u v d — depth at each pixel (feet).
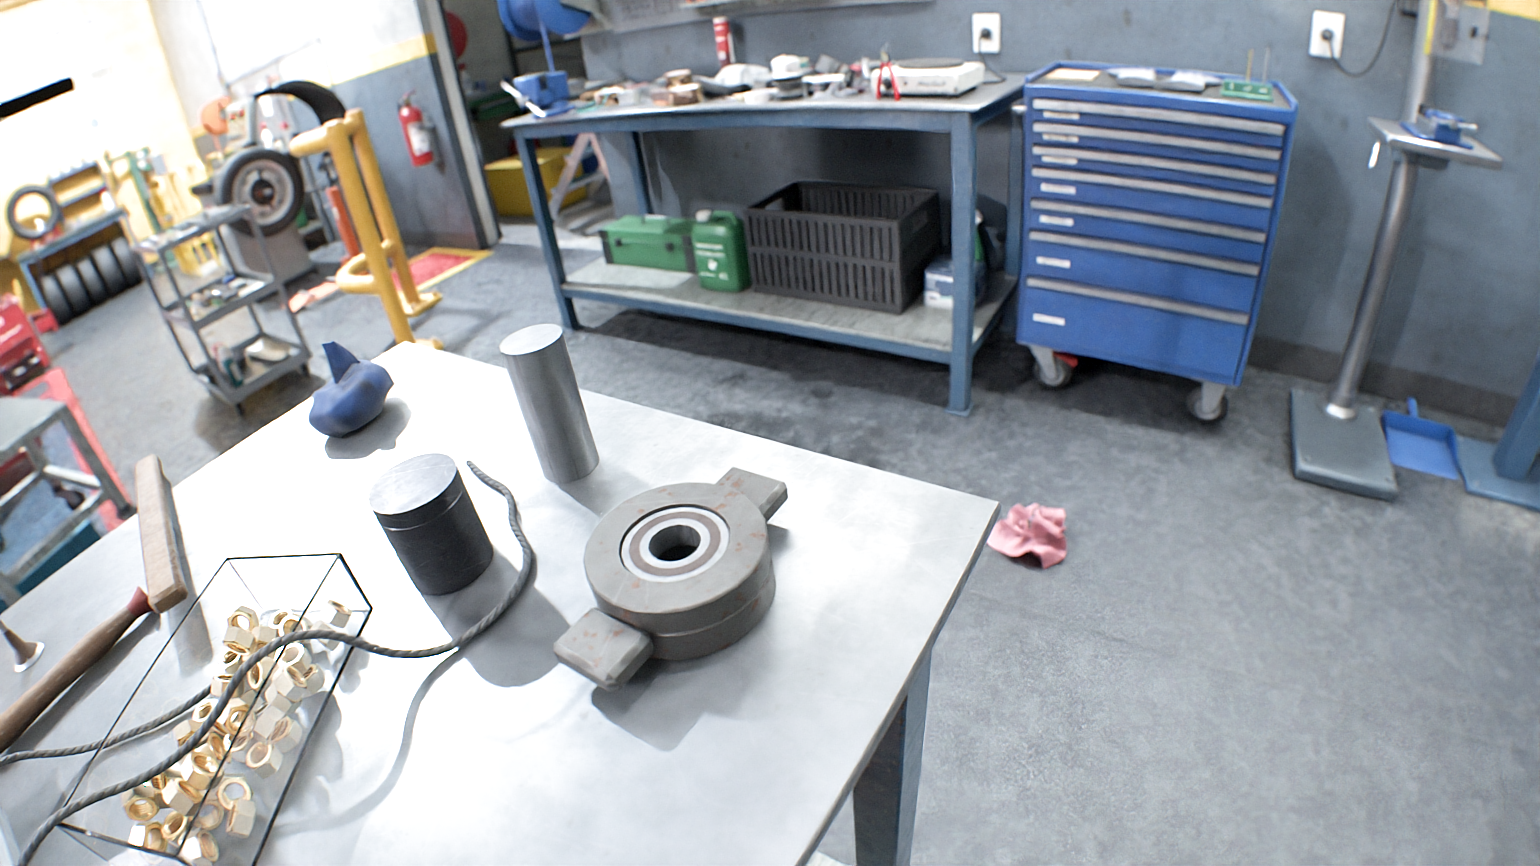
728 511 1.295
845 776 0.962
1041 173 5.552
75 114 16.565
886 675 1.104
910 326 6.887
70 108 16.350
